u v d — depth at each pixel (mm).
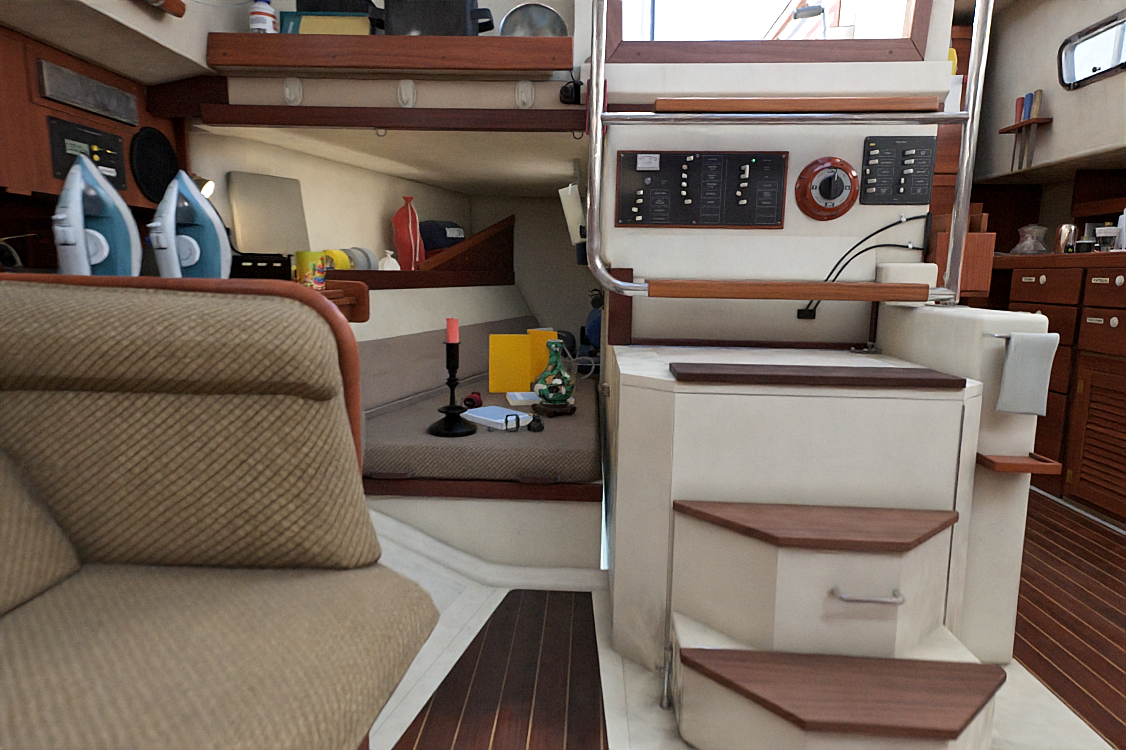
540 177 2887
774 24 3382
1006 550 1443
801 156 1860
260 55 1825
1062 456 2589
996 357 1390
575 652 1484
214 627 762
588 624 1601
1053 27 2806
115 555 906
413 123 1881
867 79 1800
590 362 2989
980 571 1452
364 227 2772
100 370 897
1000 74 3171
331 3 1922
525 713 1281
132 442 905
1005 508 1431
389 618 814
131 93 1857
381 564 956
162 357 890
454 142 2128
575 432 1904
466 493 1778
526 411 2170
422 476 1779
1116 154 2763
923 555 1233
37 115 1562
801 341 1892
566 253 3682
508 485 1770
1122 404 2289
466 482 1775
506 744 1199
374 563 949
